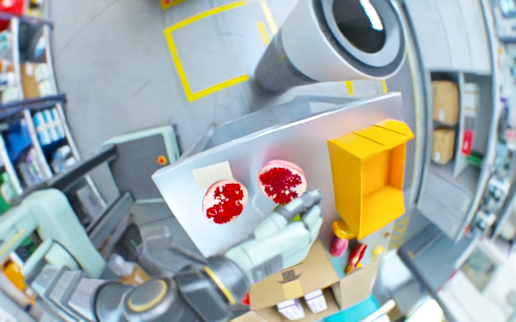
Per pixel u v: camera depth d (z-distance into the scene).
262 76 0.831
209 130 0.887
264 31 0.956
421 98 1.198
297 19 0.245
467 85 0.604
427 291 1.250
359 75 0.245
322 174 0.393
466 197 0.815
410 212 1.825
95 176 1.217
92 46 0.787
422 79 1.093
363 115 0.346
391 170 0.403
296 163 0.376
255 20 0.919
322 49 0.239
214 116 1.159
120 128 1.100
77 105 0.951
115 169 0.957
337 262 0.548
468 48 0.394
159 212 1.411
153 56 0.940
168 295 0.115
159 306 0.101
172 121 1.138
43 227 0.251
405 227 1.947
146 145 0.926
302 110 0.974
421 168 1.532
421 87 1.150
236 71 1.056
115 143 0.887
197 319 0.124
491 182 0.560
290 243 0.183
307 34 0.241
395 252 2.202
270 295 0.373
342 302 0.411
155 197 1.061
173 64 0.986
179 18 0.853
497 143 0.479
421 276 1.468
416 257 1.790
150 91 1.035
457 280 0.965
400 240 2.071
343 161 0.311
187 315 0.116
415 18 0.730
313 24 0.206
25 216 0.197
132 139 0.901
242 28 0.937
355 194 0.297
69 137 0.930
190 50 0.964
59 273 0.154
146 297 0.109
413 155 1.444
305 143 0.361
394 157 0.375
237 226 0.428
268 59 0.565
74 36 0.686
